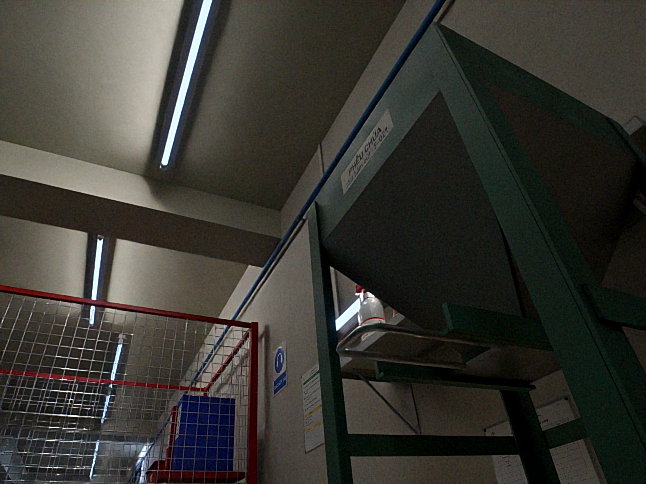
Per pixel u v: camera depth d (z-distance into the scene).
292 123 2.066
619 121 0.753
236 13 1.629
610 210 0.391
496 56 0.397
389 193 0.401
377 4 1.647
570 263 0.208
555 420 0.742
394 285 0.423
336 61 1.827
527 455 0.471
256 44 1.736
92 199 2.065
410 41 1.449
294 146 2.181
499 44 1.095
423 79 0.365
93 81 1.795
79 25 1.603
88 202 2.078
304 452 1.603
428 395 1.059
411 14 1.580
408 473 1.059
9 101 1.826
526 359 0.348
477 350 0.367
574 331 0.192
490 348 0.355
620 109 0.755
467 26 1.241
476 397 0.919
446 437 0.441
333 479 0.351
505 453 0.463
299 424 1.696
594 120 0.431
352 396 1.382
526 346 0.309
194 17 1.590
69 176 2.042
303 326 1.874
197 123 2.018
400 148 0.380
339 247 0.469
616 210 0.396
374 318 1.149
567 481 0.696
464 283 0.364
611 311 0.193
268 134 2.107
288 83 1.892
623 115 0.748
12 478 6.559
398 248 0.408
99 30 1.627
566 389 0.738
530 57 0.986
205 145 2.126
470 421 0.919
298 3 1.619
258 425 2.123
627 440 0.161
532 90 0.384
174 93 1.839
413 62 0.387
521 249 0.230
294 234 2.247
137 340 3.776
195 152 2.155
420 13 1.519
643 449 0.155
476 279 0.354
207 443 1.934
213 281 3.114
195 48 1.637
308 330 1.816
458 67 0.317
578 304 0.193
